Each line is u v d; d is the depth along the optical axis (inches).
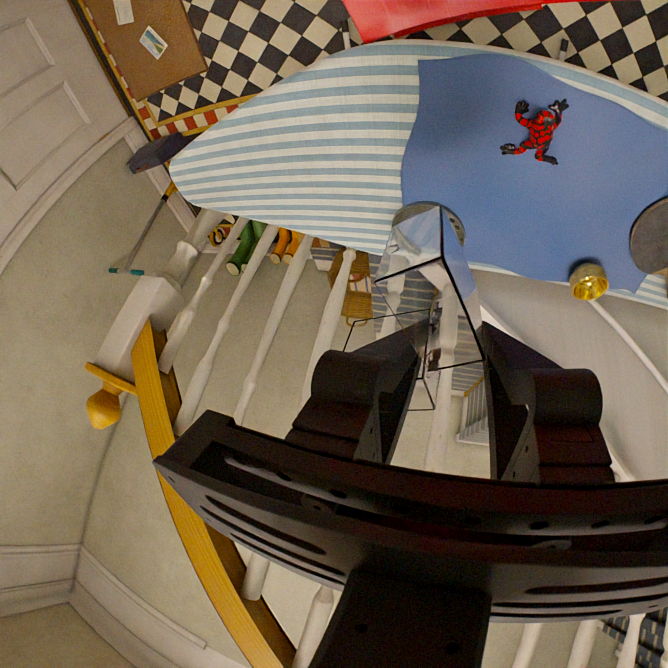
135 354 20.63
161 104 41.49
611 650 15.53
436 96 9.83
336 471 2.27
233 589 11.32
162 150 44.65
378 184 15.15
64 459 39.80
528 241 15.19
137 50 29.88
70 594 29.68
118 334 21.21
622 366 14.37
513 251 16.32
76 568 35.37
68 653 15.95
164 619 30.77
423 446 45.10
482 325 4.83
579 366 15.22
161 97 40.00
